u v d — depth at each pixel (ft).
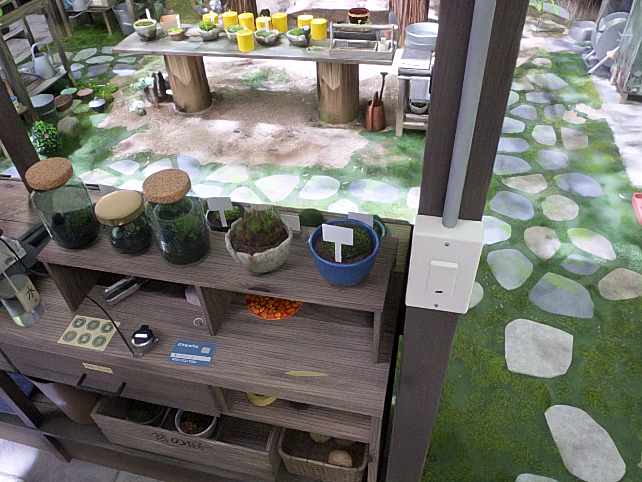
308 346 3.277
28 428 4.984
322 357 3.210
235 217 3.525
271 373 3.137
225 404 3.512
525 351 6.376
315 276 2.966
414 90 9.381
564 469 5.263
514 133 10.298
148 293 3.677
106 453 5.169
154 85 11.698
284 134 10.626
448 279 1.829
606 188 8.828
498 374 6.139
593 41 12.348
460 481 5.232
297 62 13.376
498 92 1.455
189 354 3.257
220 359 3.228
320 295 2.855
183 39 10.521
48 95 11.325
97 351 3.308
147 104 11.947
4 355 3.753
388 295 3.391
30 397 5.212
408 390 2.628
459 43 1.386
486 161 1.618
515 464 5.315
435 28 10.044
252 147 10.289
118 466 5.375
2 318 3.549
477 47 1.320
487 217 8.362
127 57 14.183
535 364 6.223
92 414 4.468
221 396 3.442
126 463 5.237
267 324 3.424
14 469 5.489
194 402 3.485
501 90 1.449
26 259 3.776
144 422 4.731
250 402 3.659
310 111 11.330
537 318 6.774
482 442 5.523
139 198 3.038
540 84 11.903
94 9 15.226
